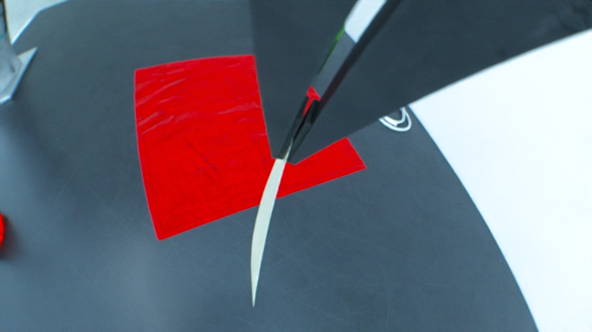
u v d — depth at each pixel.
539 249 0.505
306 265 0.331
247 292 0.271
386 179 0.502
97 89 0.252
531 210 0.511
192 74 0.388
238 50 0.490
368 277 0.368
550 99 0.418
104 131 0.242
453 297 0.427
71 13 0.226
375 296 0.356
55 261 0.125
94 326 0.131
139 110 0.294
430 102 0.664
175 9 0.457
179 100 0.347
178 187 0.285
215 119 0.370
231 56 0.467
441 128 0.660
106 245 0.190
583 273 0.409
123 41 0.322
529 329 0.493
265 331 0.255
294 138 0.080
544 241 0.492
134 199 0.240
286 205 0.364
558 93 0.399
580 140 0.385
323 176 0.426
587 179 0.387
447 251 0.484
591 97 0.339
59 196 0.160
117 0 0.350
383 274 0.384
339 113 0.055
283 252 0.324
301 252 0.338
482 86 0.538
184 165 0.305
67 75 0.208
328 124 0.060
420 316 0.372
